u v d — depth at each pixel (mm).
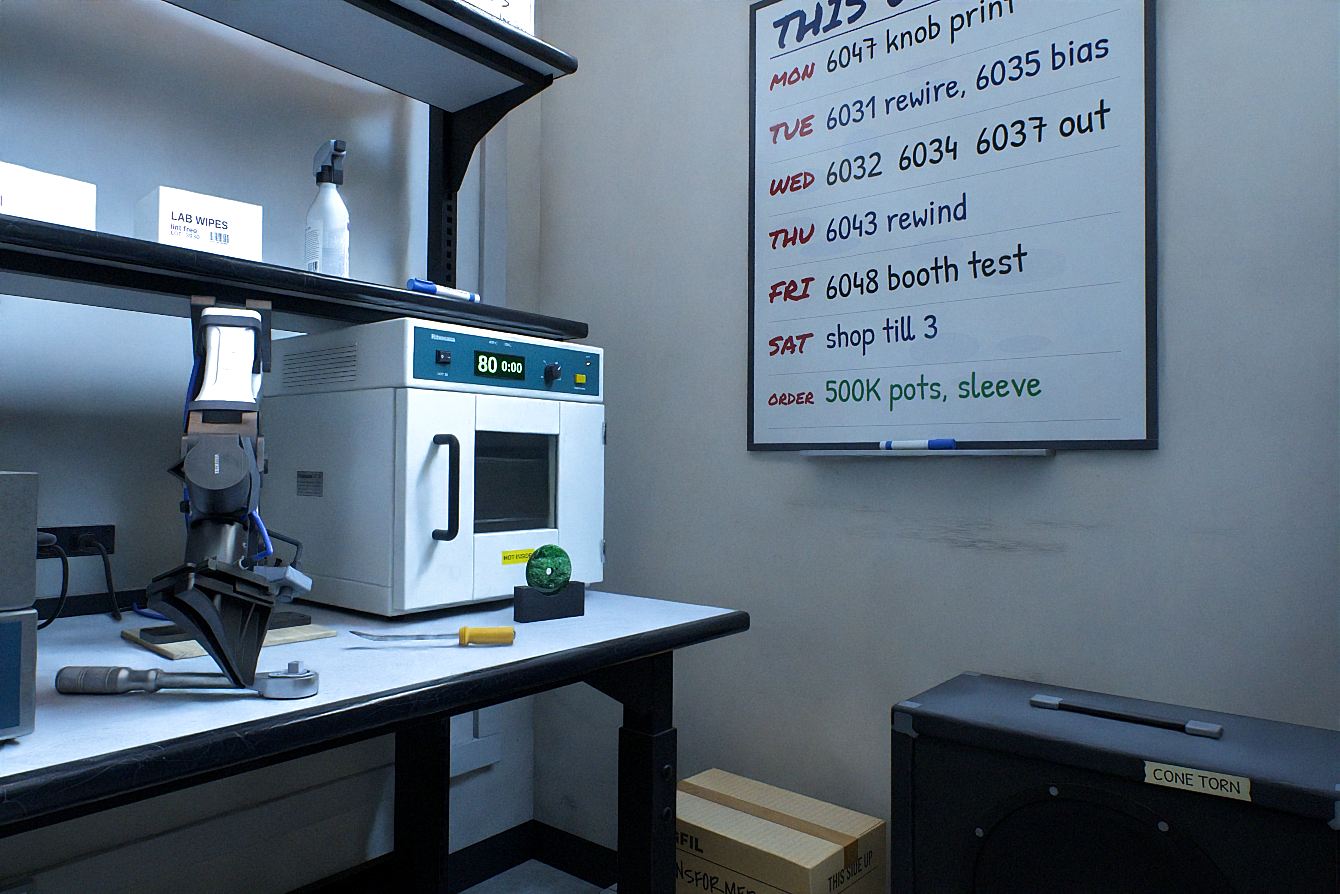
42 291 1237
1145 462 1374
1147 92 1369
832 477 1719
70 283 1179
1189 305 1341
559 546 1472
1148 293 1362
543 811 2213
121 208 1505
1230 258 1308
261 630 884
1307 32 1255
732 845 1482
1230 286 1308
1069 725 1195
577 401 1527
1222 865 1027
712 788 1710
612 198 2109
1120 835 1096
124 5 1512
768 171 1812
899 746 1280
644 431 2029
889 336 1635
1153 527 1365
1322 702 1228
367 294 1275
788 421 1769
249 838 1647
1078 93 1435
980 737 1204
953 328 1558
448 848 1862
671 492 1974
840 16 1715
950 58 1573
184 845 1557
